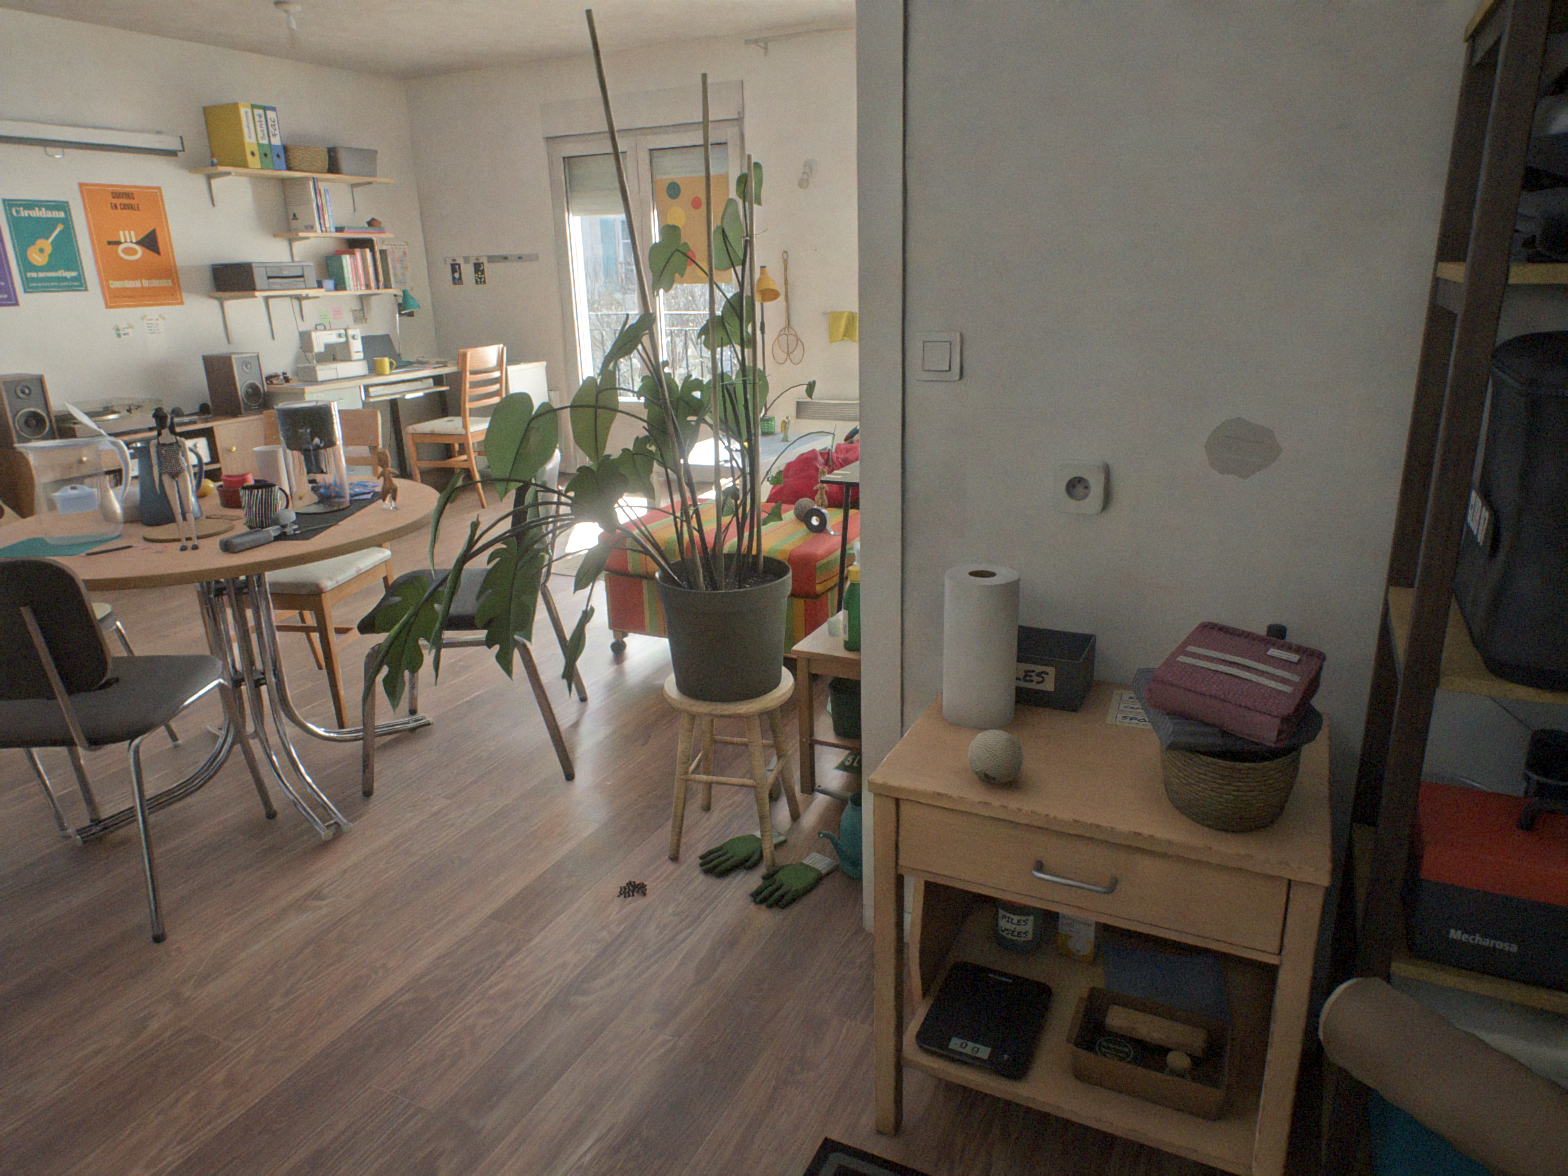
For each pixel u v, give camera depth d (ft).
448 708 10.647
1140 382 5.190
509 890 7.483
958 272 5.438
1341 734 5.235
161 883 7.704
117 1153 5.325
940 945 5.789
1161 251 4.981
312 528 7.967
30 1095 5.724
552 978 6.540
